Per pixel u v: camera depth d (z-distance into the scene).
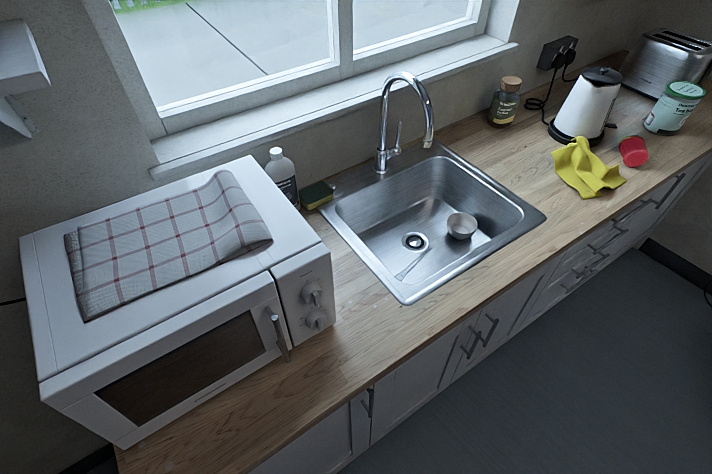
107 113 0.797
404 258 1.256
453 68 1.255
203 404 0.788
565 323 1.927
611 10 1.629
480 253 1.046
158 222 0.746
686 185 1.834
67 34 0.689
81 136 0.796
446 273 1.002
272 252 0.703
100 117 0.794
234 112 1.068
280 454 0.931
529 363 1.790
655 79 1.535
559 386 1.721
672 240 2.079
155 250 0.700
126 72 0.868
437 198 1.446
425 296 0.958
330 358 0.851
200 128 1.024
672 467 1.520
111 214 0.770
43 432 1.256
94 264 0.677
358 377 0.823
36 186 0.807
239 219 0.720
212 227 0.737
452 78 1.325
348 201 1.214
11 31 0.608
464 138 1.411
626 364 1.789
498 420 1.626
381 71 1.240
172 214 0.759
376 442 1.571
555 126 1.401
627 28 1.797
